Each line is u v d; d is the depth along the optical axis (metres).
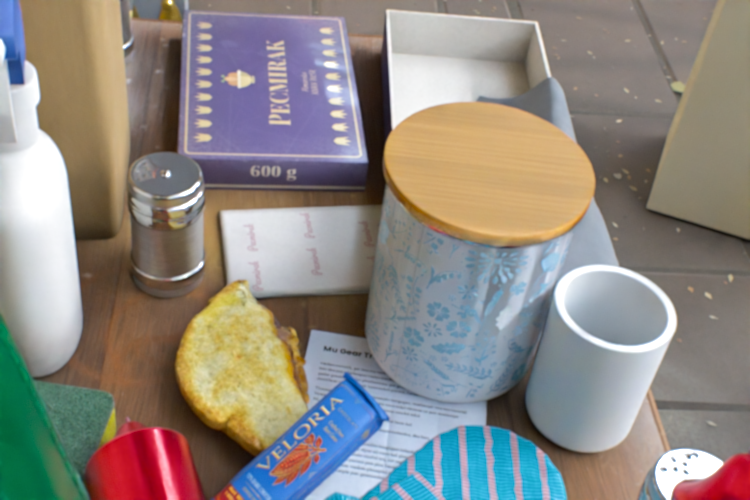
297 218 0.826
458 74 1.004
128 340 0.721
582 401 0.653
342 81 0.923
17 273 0.624
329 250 0.803
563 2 2.792
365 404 0.625
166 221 0.704
